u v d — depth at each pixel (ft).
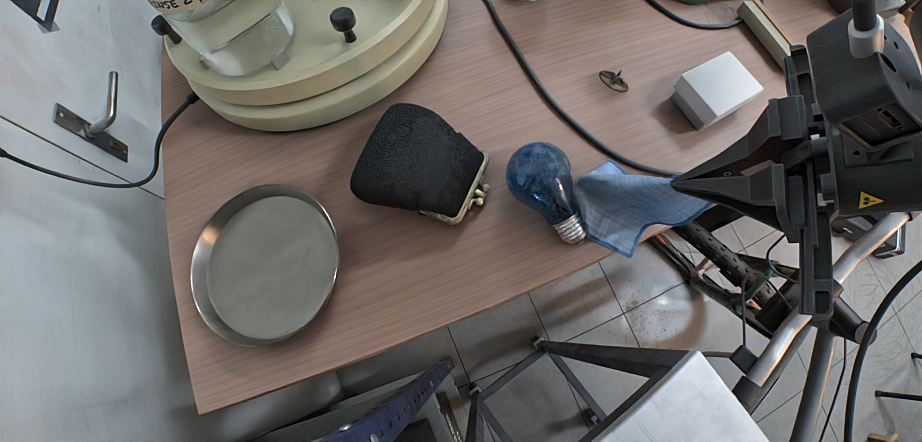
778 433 3.646
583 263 1.109
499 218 1.160
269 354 1.035
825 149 0.518
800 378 3.835
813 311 0.519
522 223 1.153
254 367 1.023
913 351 3.823
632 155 1.222
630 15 1.435
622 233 1.127
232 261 1.120
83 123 1.681
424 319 1.066
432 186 1.085
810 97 0.629
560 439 3.766
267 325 1.054
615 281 4.316
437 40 1.342
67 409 1.115
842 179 0.502
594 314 4.200
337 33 1.077
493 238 1.140
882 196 0.469
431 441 1.984
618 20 1.425
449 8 1.456
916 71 0.353
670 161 1.213
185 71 1.065
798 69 0.650
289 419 2.702
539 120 1.270
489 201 1.178
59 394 1.108
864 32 0.305
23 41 1.371
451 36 1.403
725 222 3.759
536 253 1.122
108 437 1.235
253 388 1.002
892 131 0.360
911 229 4.393
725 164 0.700
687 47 1.379
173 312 1.968
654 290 4.266
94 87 1.842
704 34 1.404
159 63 2.642
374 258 1.127
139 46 2.410
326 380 3.691
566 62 1.352
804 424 1.525
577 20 1.424
